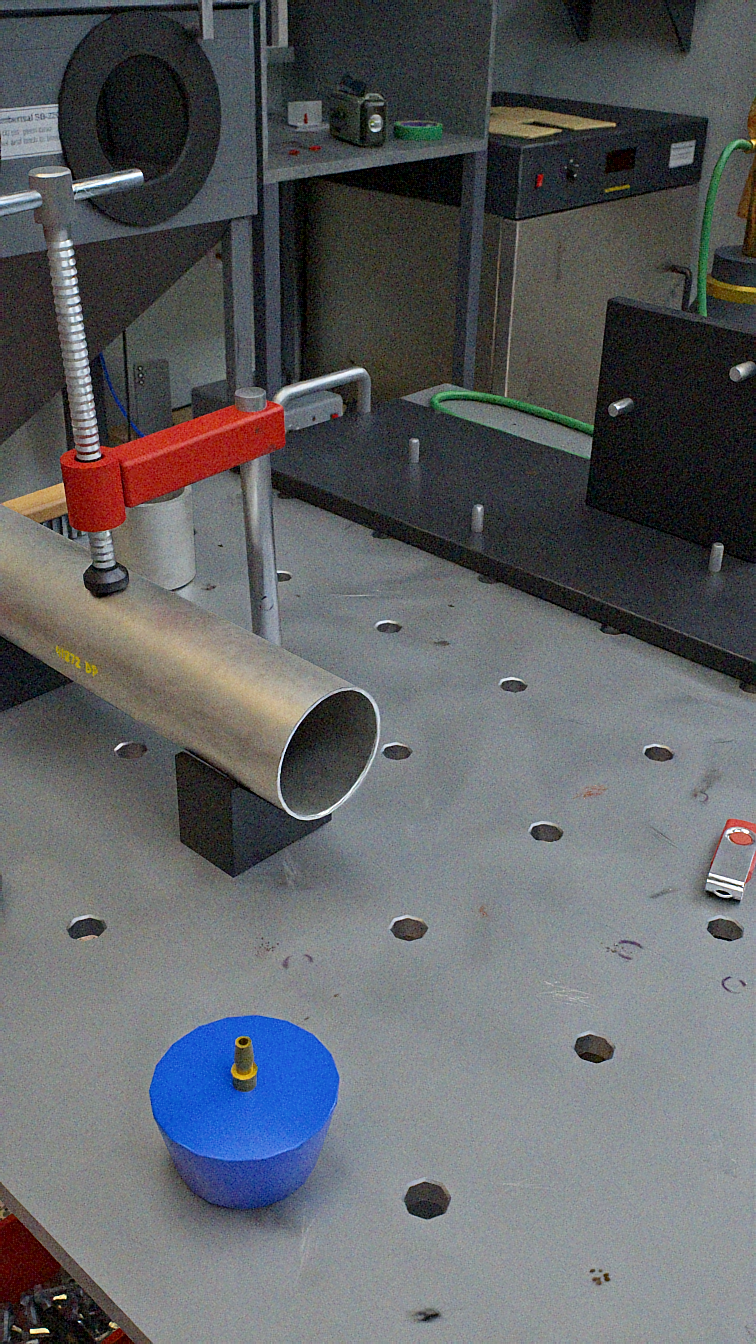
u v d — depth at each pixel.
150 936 0.575
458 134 2.650
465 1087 0.506
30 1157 0.473
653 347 0.880
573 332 2.966
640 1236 0.451
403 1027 0.532
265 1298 0.427
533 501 0.970
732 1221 0.457
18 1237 1.086
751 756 0.711
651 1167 0.476
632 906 0.601
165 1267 0.436
